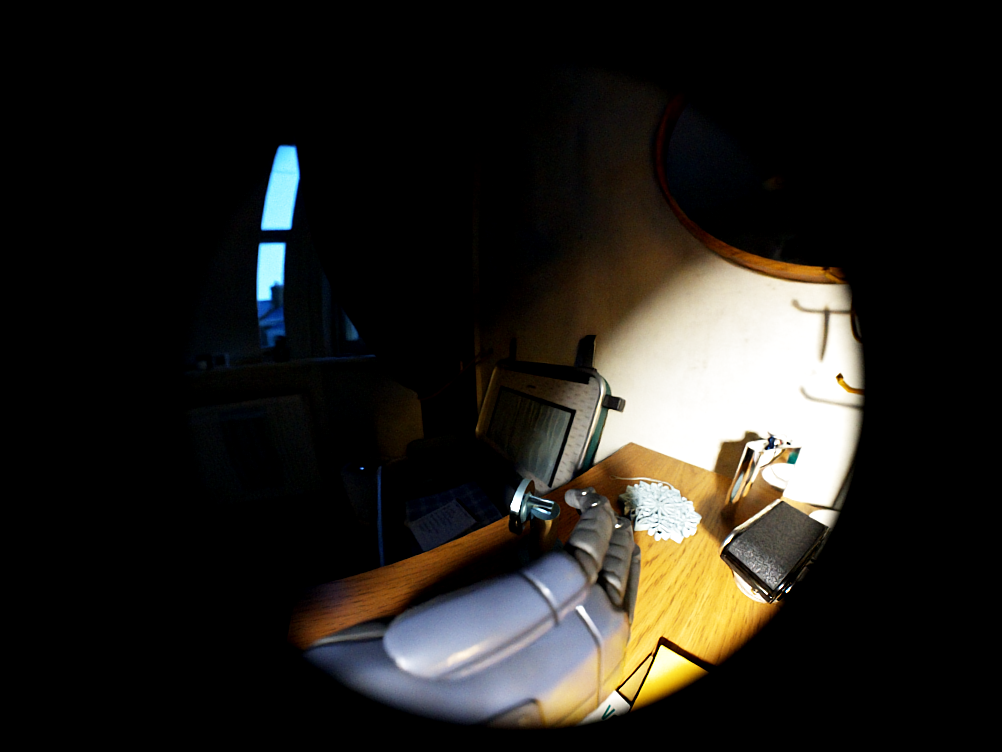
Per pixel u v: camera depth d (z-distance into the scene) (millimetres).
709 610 84
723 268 228
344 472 766
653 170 268
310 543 665
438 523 422
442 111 531
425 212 605
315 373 902
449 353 769
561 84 346
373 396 947
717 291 243
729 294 229
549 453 478
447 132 631
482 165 823
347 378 926
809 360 151
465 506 483
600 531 67
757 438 213
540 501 152
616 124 285
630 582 68
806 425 156
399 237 569
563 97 359
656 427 359
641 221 319
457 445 708
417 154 607
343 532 782
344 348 956
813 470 143
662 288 318
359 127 390
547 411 516
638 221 324
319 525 783
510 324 768
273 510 774
